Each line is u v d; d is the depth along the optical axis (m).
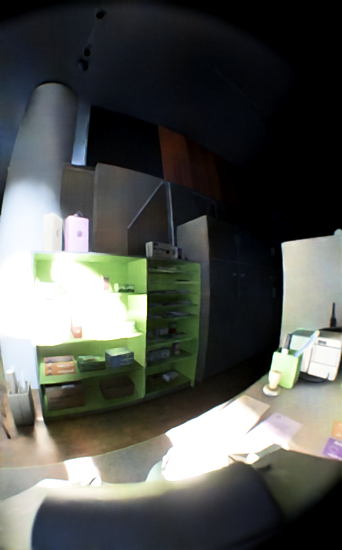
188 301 1.945
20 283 1.803
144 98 2.185
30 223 1.817
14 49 1.013
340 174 2.385
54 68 1.497
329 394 0.225
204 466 0.106
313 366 0.326
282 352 0.375
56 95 1.806
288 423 0.205
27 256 1.818
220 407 0.313
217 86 1.669
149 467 0.191
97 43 1.154
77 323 1.424
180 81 1.737
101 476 0.176
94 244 2.121
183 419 1.337
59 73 1.605
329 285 0.575
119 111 2.517
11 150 3.289
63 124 1.948
